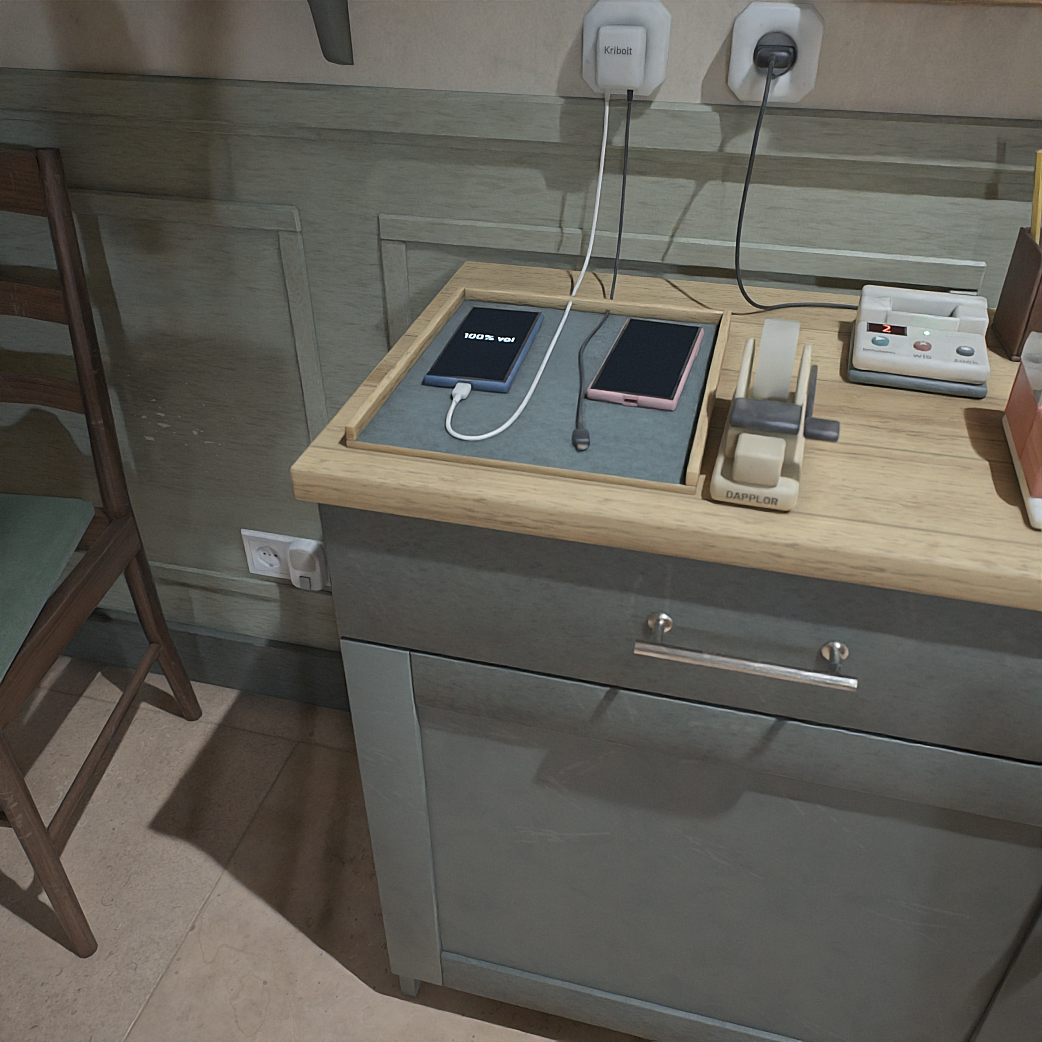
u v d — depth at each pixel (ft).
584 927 3.296
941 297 2.858
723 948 3.159
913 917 2.832
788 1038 3.352
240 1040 3.840
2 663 3.410
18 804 3.559
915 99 2.968
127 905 4.327
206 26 3.401
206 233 3.871
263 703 5.322
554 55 3.162
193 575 5.012
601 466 2.344
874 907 2.852
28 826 3.631
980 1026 3.016
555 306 3.108
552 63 3.177
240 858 4.520
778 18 2.855
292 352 4.090
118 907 4.319
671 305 3.029
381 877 3.402
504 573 2.455
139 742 5.101
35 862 3.741
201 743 5.092
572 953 3.406
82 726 5.195
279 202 3.712
